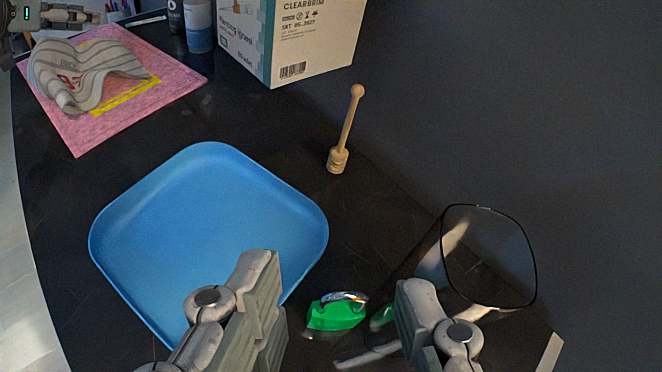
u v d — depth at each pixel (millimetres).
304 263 267
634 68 145
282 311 111
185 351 62
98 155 304
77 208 260
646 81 142
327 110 422
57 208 255
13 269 991
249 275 89
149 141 329
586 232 221
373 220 310
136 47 448
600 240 212
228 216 285
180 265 247
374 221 309
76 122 325
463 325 80
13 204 1170
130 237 253
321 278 264
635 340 209
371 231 301
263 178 306
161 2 708
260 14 207
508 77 221
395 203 328
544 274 273
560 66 185
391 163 378
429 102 294
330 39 247
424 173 345
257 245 271
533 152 234
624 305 210
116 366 187
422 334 83
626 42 142
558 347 250
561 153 214
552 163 224
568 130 201
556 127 208
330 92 399
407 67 293
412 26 264
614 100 164
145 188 274
